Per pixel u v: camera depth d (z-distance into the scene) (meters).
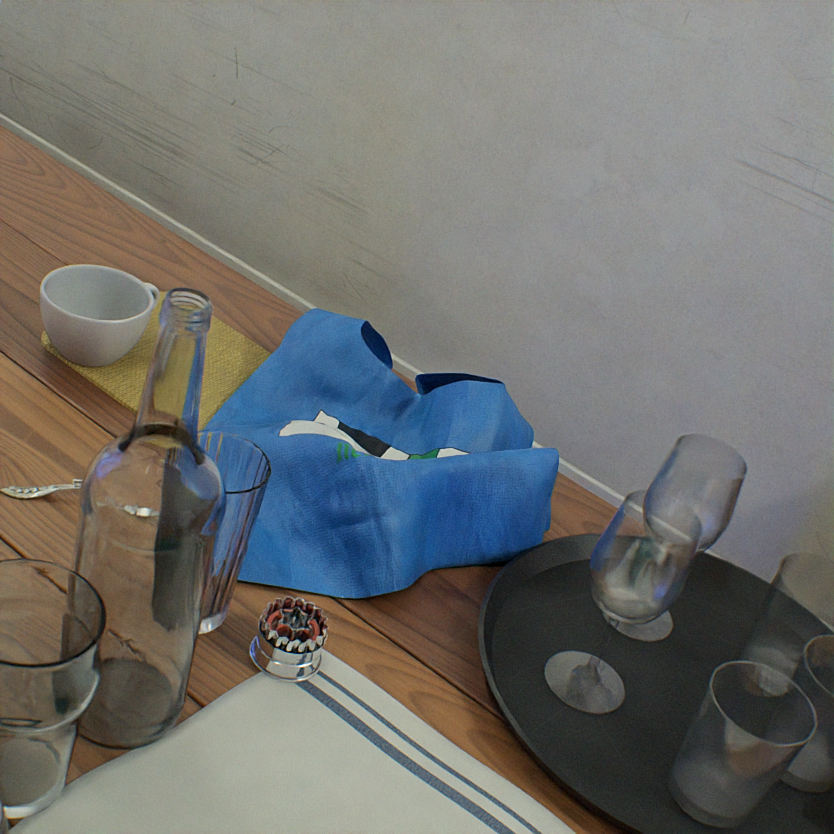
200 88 2.701
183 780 0.794
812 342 2.083
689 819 0.873
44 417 1.075
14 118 3.092
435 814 0.826
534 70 2.228
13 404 1.078
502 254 2.387
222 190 2.754
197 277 1.351
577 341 2.350
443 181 2.413
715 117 2.061
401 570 0.987
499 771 0.874
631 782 0.890
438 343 2.540
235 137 2.685
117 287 1.188
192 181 2.799
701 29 2.028
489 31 2.255
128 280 1.181
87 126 2.944
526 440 1.186
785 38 1.952
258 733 0.845
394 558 0.985
